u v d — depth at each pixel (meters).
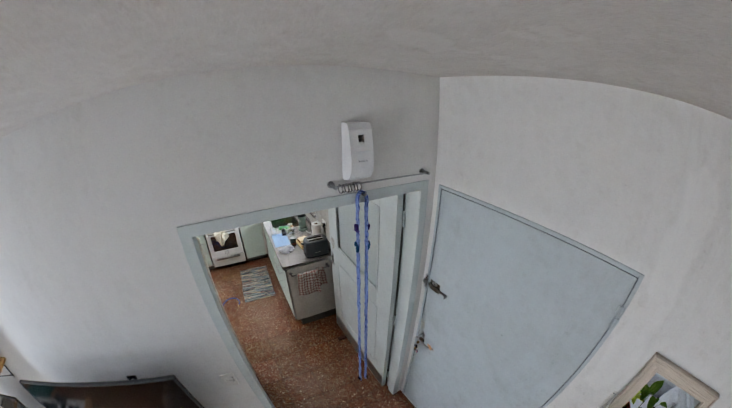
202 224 0.769
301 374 2.169
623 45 0.190
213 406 1.037
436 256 1.320
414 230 1.301
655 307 0.365
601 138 0.510
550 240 0.734
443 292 1.310
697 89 0.136
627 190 0.461
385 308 1.681
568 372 0.642
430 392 1.559
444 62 0.689
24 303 0.356
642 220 0.423
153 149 0.613
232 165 0.766
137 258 0.673
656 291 0.369
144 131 0.579
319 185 0.946
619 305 0.486
